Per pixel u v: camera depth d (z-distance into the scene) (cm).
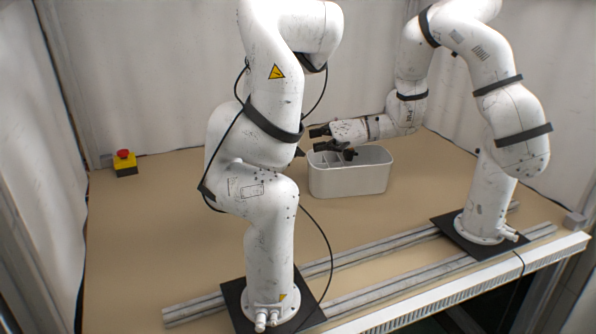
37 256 49.8
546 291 122.0
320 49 63.4
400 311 83.9
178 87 136.5
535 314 127.8
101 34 119.3
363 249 96.3
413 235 100.5
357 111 173.7
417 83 98.0
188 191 122.6
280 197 62.6
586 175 109.3
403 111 101.8
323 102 164.1
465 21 73.3
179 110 140.9
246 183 64.4
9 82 69.7
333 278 91.5
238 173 66.1
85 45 118.5
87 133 126.4
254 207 63.4
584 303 128.6
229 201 65.6
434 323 184.3
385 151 123.9
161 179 128.6
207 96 141.9
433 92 158.1
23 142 70.8
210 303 81.2
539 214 113.7
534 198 120.8
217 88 142.0
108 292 87.3
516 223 110.0
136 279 90.7
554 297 132.0
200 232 105.5
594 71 101.7
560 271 118.9
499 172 89.3
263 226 64.2
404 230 106.9
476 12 76.5
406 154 145.0
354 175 115.9
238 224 108.6
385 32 159.9
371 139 116.5
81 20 115.0
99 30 118.5
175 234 104.7
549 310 134.8
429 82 160.3
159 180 128.0
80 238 96.5
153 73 130.1
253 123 60.3
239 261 96.1
